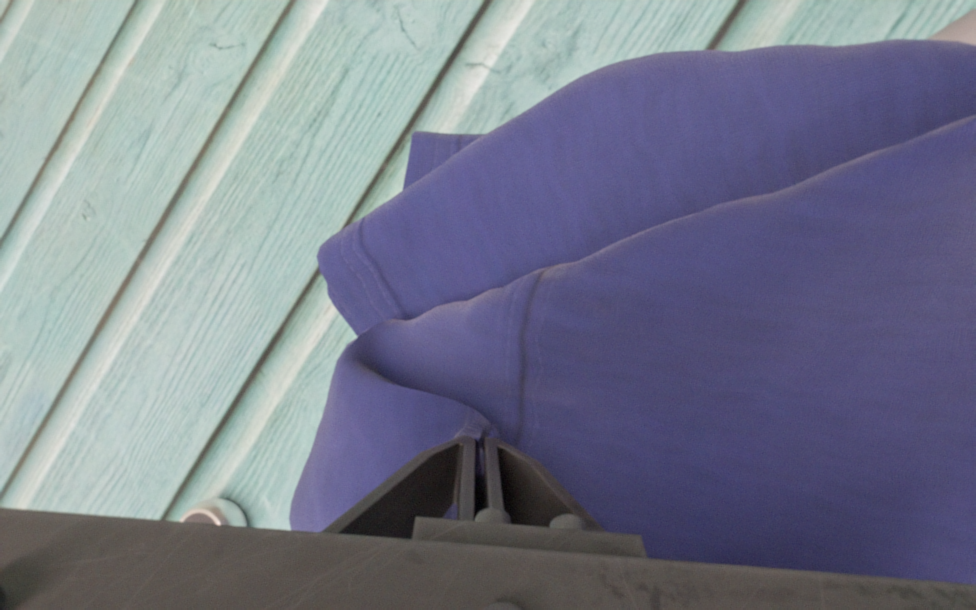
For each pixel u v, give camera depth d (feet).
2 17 0.811
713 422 0.390
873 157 0.273
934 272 0.293
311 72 0.637
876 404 0.345
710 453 0.398
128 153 0.710
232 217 0.650
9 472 0.717
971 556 0.344
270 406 0.610
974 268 0.293
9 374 0.735
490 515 0.171
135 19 0.729
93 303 0.702
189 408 0.642
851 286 0.302
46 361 0.717
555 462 0.432
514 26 0.567
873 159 0.272
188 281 0.660
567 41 0.548
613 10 0.538
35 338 0.727
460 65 0.581
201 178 0.670
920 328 0.315
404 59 0.602
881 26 0.467
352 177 0.607
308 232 0.617
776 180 0.333
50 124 0.758
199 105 0.682
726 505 0.397
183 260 0.666
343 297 0.494
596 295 0.361
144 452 0.655
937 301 0.304
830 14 0.480
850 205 0.277
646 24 0.527
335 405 0.423
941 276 0.294
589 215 0.389
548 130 0.385
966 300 0.303
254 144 0.651
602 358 0.390
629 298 0.354
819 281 0.303
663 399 0.395
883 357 0.329
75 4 0.767
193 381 0.644
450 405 0.396
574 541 0.164
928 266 0.290
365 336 0.455
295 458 0.594
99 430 0.679
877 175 0.268
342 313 0.518
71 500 0.681
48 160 0.752
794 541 0.381
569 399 0.415
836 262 0.294
